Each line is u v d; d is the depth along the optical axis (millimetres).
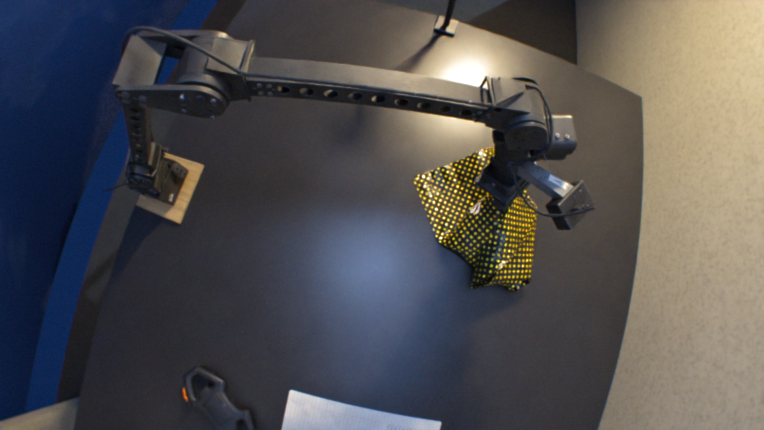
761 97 501
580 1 1747
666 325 692
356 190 749
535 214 691
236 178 756
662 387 627
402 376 661
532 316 686
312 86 341
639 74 1057
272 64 334
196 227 731
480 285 657
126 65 286
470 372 661
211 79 305
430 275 708
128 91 285
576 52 1741
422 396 651
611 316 681
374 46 838
